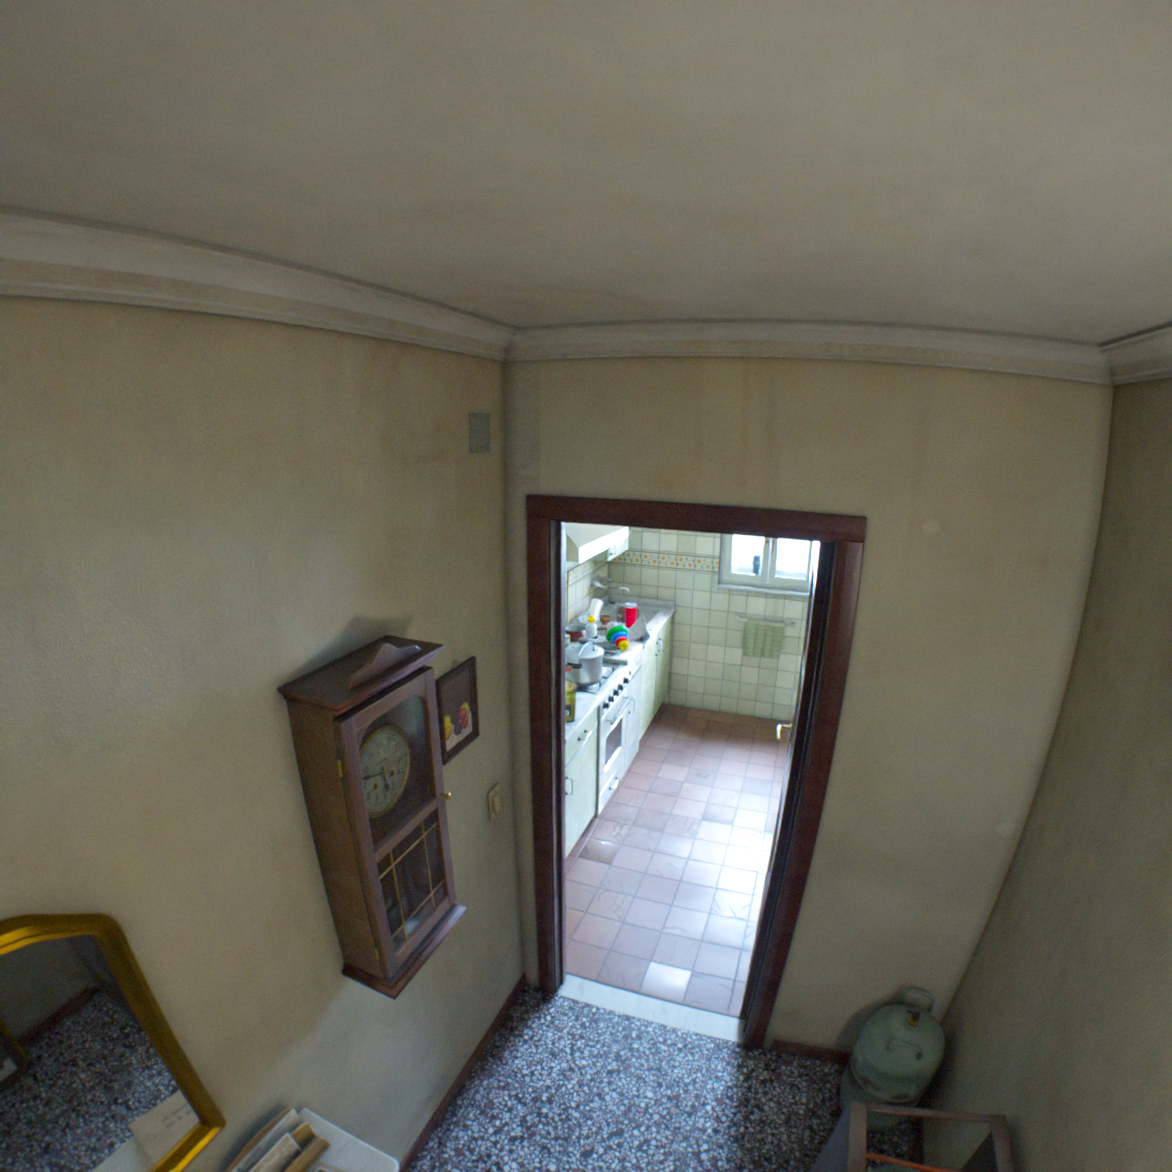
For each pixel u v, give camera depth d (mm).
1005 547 1377
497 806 1978
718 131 481
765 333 1441
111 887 734
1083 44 246
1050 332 1101
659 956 2554
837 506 1519
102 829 727
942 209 588
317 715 1067
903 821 1639
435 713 1347
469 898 1871
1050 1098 900
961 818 1569
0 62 237
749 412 1545
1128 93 277
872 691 1594
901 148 462
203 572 894
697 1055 2022
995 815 1528
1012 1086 1083
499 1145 1647
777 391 1505
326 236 764
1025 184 474
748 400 1538
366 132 472
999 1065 1193
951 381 1336
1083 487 1264
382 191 622
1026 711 1438
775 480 1563
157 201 544
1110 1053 765
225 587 940
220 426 890
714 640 4962
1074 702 1317
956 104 366
